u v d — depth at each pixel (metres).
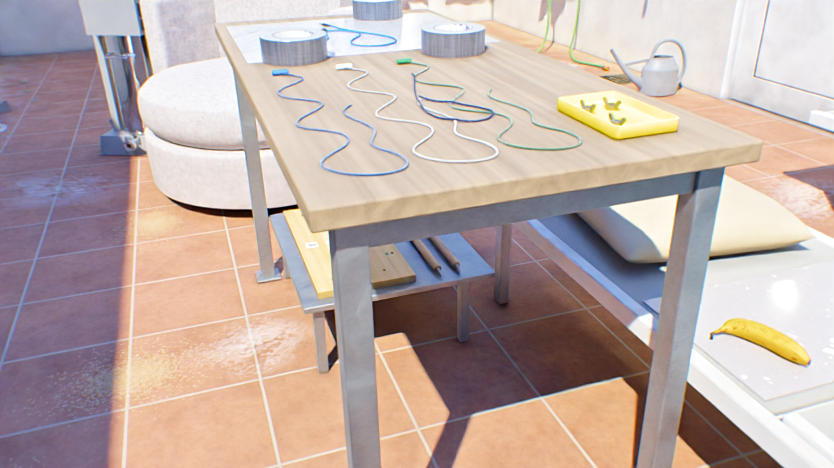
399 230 0.821
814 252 1.550
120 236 2.425
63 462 1.458
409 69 1.318
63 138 3.433
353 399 0.891
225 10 2.814
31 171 3.022
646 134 0.929
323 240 1.871
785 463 1.028
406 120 1.011
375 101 1.118
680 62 4.096
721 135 0.929
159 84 2.548
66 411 1.602
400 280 1.685
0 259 2.287
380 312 1.951
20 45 5.258
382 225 0.811
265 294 2.052
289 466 1.432
